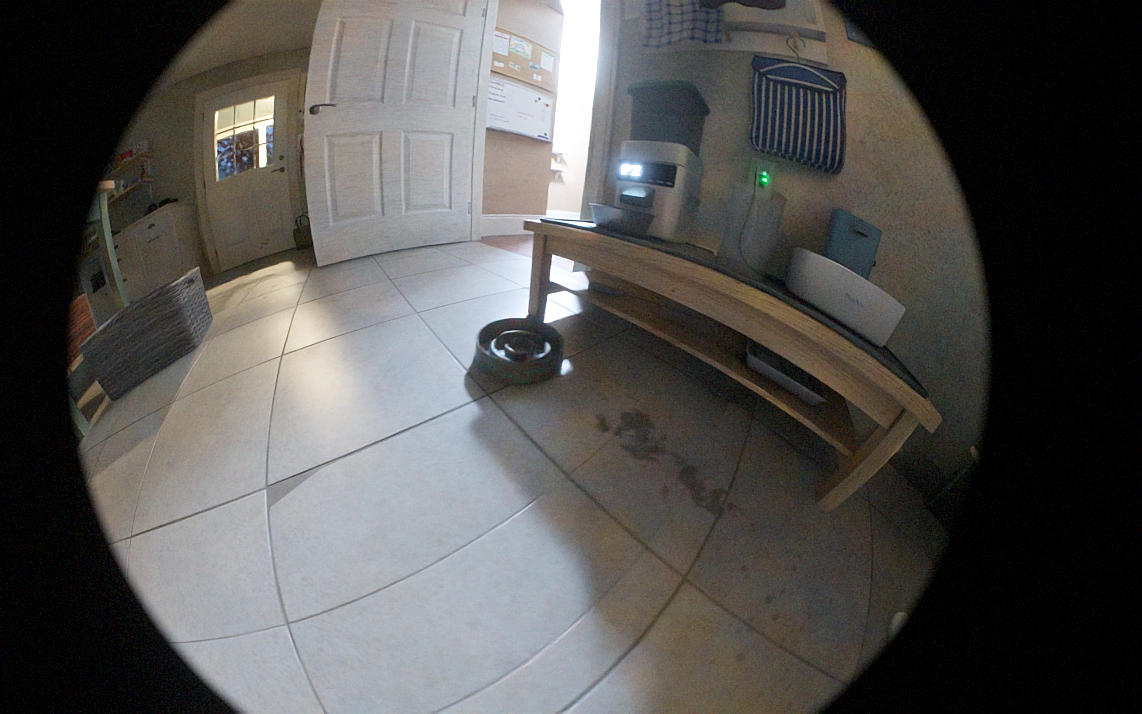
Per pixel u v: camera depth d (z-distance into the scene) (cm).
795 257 26.9
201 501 13.6
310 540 18.1
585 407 42.6
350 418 35.0
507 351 50.7
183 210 69.2
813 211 32.3
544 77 139.9
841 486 17.8
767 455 32.4
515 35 102.5
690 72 37.0
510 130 150.4
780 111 22.9
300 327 57.7
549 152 190.1
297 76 90.3
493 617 16.2
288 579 13.1
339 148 86.1
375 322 62.3
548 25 105.5
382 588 16.6
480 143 136.2
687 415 41.6
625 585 19.1
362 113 81.6
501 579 19.8
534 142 176.0
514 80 131.2
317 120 68.7
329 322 61.0
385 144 100.4
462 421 38.0
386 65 69.9
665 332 45.8
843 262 22.1
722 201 51.5
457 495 27.7
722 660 9.0
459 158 131.2
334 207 102.9
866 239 16.6
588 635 14.7
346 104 73.1
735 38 19.8
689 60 34.6
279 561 14.3
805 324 20.9
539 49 119.4
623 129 63.5
